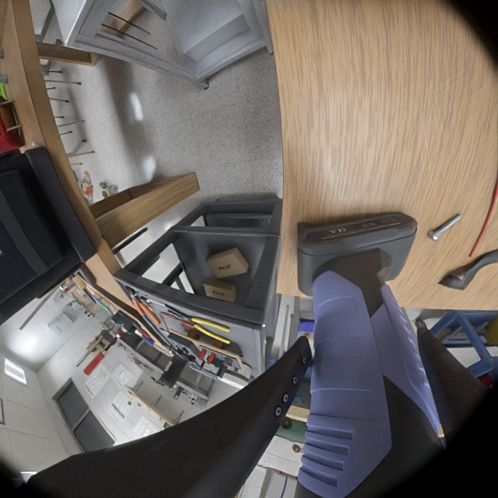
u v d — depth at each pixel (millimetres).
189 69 547
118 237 516
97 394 1716
